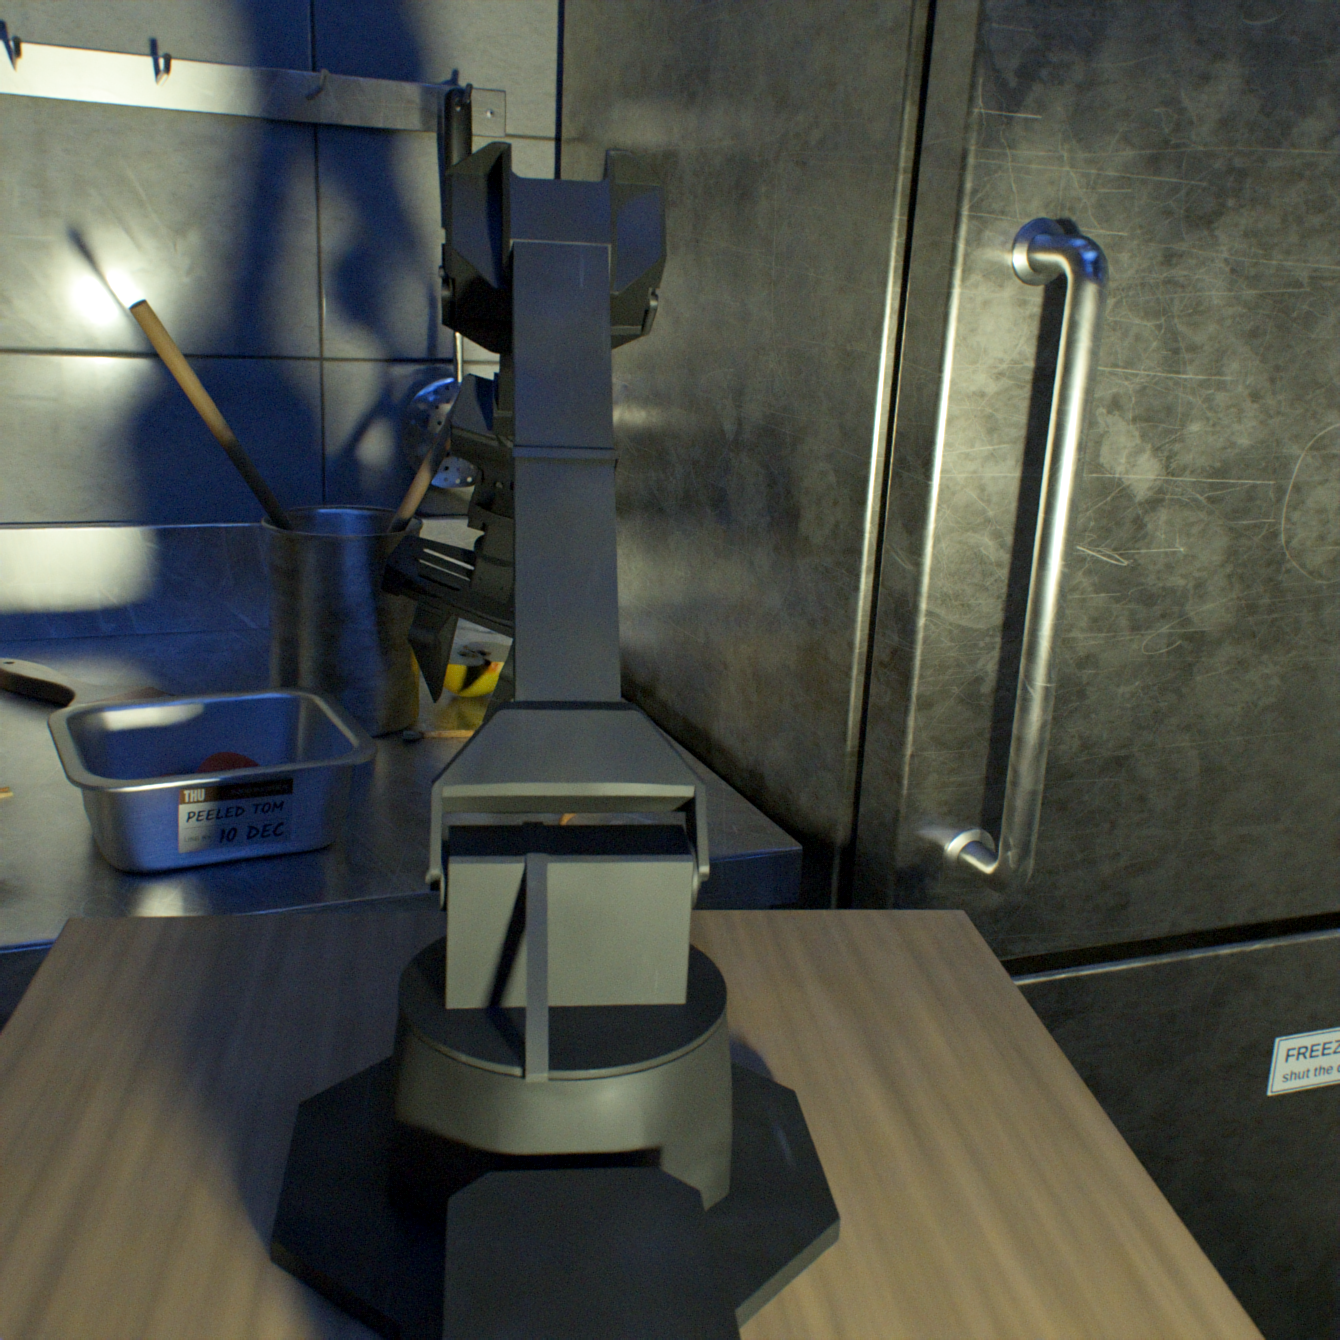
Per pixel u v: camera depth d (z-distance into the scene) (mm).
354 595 1124
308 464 1440
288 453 1430
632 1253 482
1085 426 835
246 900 885
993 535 903
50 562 1355
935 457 875
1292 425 964
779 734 1068
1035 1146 646
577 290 650
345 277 1407
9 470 1347
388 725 1166
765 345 1052
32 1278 544
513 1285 466
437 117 1395
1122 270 886
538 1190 510
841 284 952
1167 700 988
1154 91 862
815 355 988
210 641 1391
